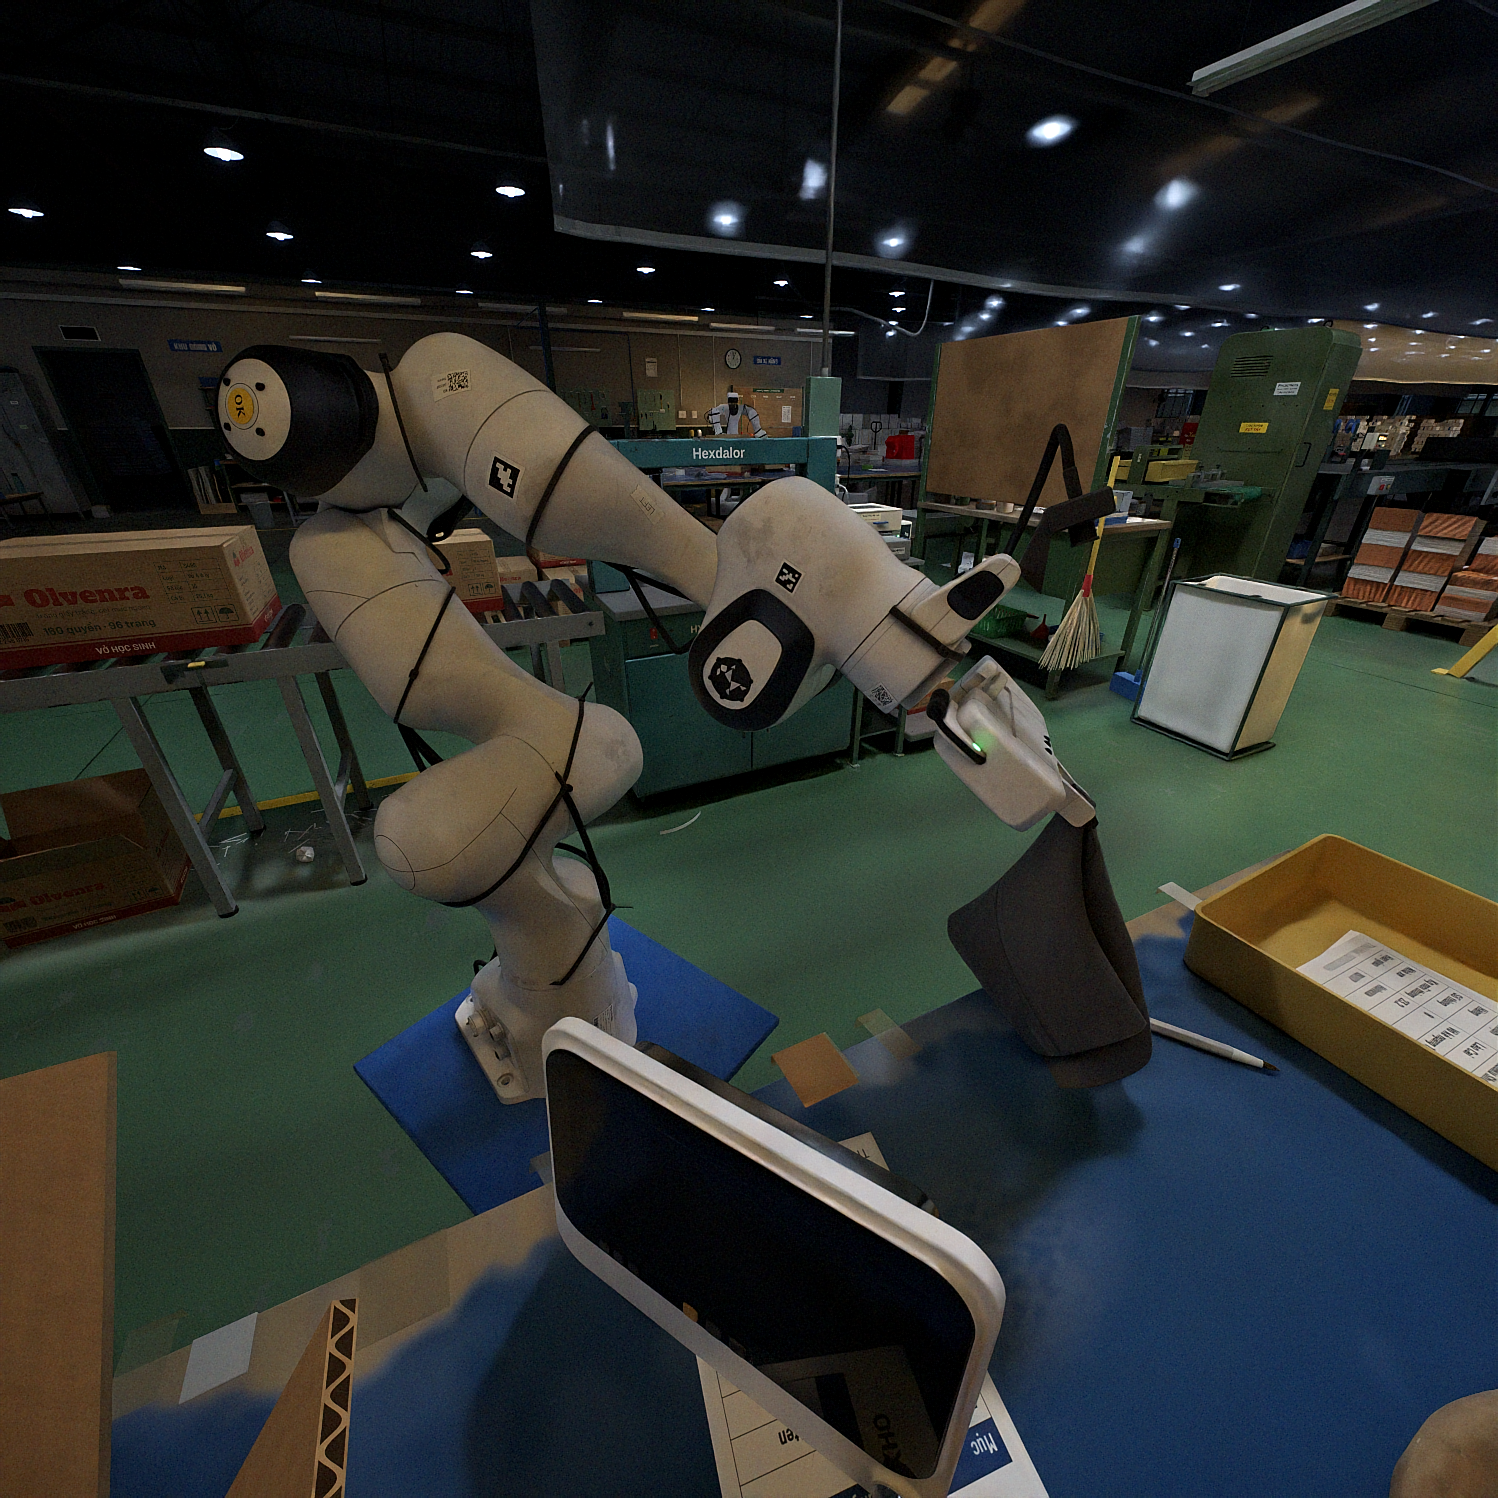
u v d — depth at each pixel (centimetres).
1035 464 306.3
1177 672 277.3
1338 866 67.6
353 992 157.8
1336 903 67.3
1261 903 64.9
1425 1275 38.2
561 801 54.6
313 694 329.1
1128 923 65.0
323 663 166.1
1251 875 61.6
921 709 284.3
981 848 211.0
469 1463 31.3
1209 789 244.7
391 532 55.0
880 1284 25.0
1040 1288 37.7
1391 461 590.4
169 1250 108.7
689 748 220.5
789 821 225.1
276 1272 105.9
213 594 155.6
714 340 1211.5
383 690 53.4
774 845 212.4
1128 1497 30.3
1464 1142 44.2
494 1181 59.8
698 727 218.6
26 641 144.9
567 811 55.4
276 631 171.8
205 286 788.3
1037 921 45.9
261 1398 33.4
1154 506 898.1
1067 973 45.3
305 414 45.3
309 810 231.4
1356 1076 49.1
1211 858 206.1
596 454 48.5
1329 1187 42.6
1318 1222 40.8
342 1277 38.2
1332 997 48.9
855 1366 27.2
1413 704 317.9
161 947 171.2
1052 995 46.3
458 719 57.2
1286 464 431.0
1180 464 455.4
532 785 52.6
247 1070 138.9
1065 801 43.1
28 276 824.7
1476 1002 55.5
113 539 159.7
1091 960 44.7
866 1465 29.7
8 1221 17.2
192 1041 145.3
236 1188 117.5
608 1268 37.0
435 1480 30.8
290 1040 145.6
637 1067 30.3
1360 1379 34.1
